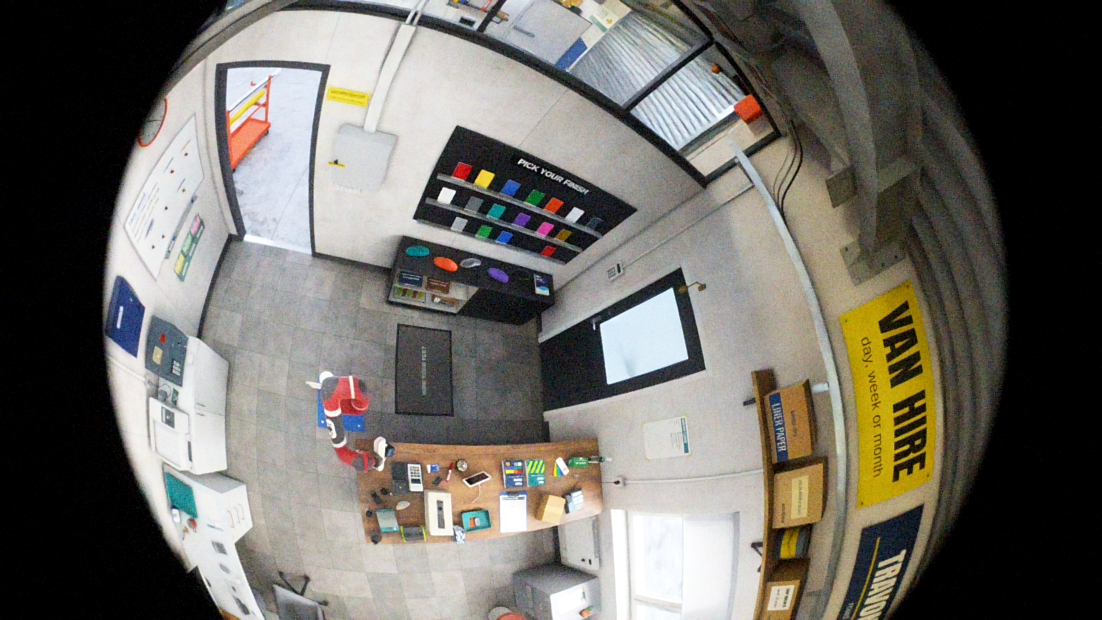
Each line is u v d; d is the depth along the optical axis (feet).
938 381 1.684
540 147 5.904
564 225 8.378
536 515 6.493
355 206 6.527
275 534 3.830
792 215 5.069
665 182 7.003
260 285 6.373
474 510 5.756
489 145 5.644
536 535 9.004
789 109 2.554
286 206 7.559
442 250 8.620
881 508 1.971
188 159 1.854
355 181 5.378
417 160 5.711
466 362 10.306
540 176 6.632
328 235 7.261
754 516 4.408
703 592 4.501
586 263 10.400
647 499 6.826
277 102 7.515
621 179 6.915
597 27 13.792
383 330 8.883
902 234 2.443
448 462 5.936
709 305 6.710
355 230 7.367
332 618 3.237
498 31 14.594
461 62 3.806
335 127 4.254
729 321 6.201
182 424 1.928
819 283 4.473
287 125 7.913
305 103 8.691
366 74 3.448
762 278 5.639
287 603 2.074
